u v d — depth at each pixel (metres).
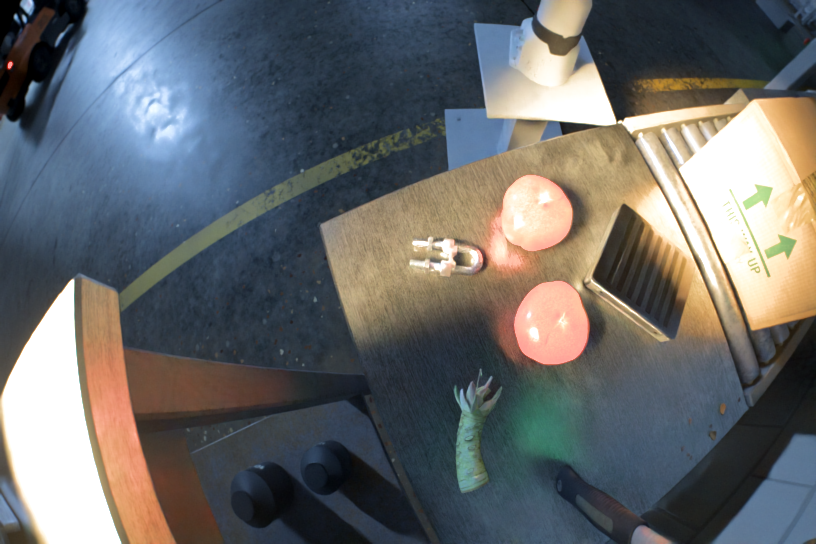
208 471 0.498
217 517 0.477
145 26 0.938
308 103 1.044
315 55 1.098
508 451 0.348
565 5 0.512
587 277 0.395
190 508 0.141
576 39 0.600
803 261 0.323
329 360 0.889
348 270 0.355
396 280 0.364
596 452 0.365
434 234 0.383
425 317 0.362
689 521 0.616
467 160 1.094
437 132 1.112
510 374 0.366
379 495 0.581
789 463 0.538
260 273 0.892
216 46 1.019
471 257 0.386
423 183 0.394
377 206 0.377
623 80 1.377
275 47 1.074
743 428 0.811
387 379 0.340
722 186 0.415
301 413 0.583
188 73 0.959
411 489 0.858
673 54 1.559
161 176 0.852
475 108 1.165
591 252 0.418
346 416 0.603
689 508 0.660
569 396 0.374
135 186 0.809
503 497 0.335
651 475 0.371
